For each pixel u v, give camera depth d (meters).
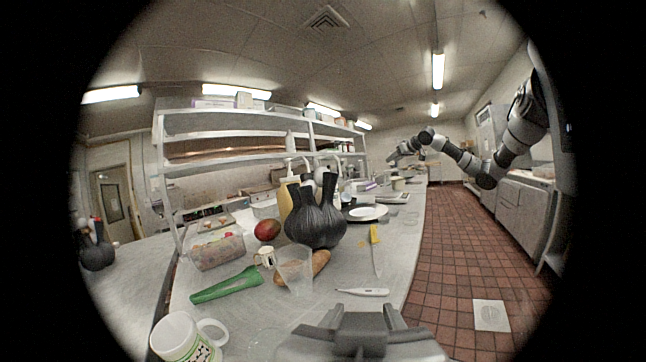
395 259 0.337
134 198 1.176
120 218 1.074
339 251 0.444
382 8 0.588
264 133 2.433
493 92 1.180
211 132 1.689
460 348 0.252
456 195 3.014
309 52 1.299
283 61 1.391
